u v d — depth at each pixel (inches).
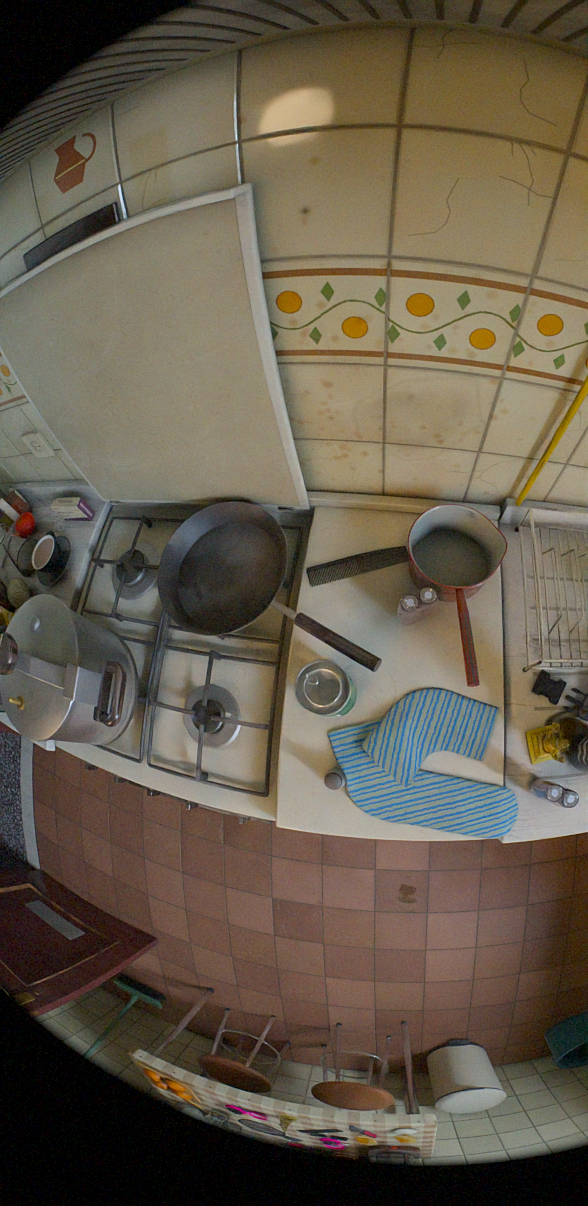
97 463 20.78
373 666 19.56
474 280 12.94
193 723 19.98
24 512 22.34
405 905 40.48
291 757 19.78
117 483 23.11
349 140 7.18
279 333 15.20
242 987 27.48
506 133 6.85
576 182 8.29
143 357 14.03
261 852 41.63
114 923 25.77
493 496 27.35
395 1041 24.97
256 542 25.34
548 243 10.98
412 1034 26.35
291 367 17.17
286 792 18.78
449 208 10.00
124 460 20.89
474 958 36.23
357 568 25.53
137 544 25.56
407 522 27.47
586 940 37.57
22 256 5.98
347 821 18.49
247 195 8.24
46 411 15.31
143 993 17.70
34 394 13.75
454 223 10.60
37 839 29.50
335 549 25.96
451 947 37.19
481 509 27.69
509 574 27.19
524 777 21.14
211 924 33.36
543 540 28.76
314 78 4.36
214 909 35.02
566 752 21.99
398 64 4.18
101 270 8.96
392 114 6.27
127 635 22.48
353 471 25.17
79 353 12.53
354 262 12.19
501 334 15.38
